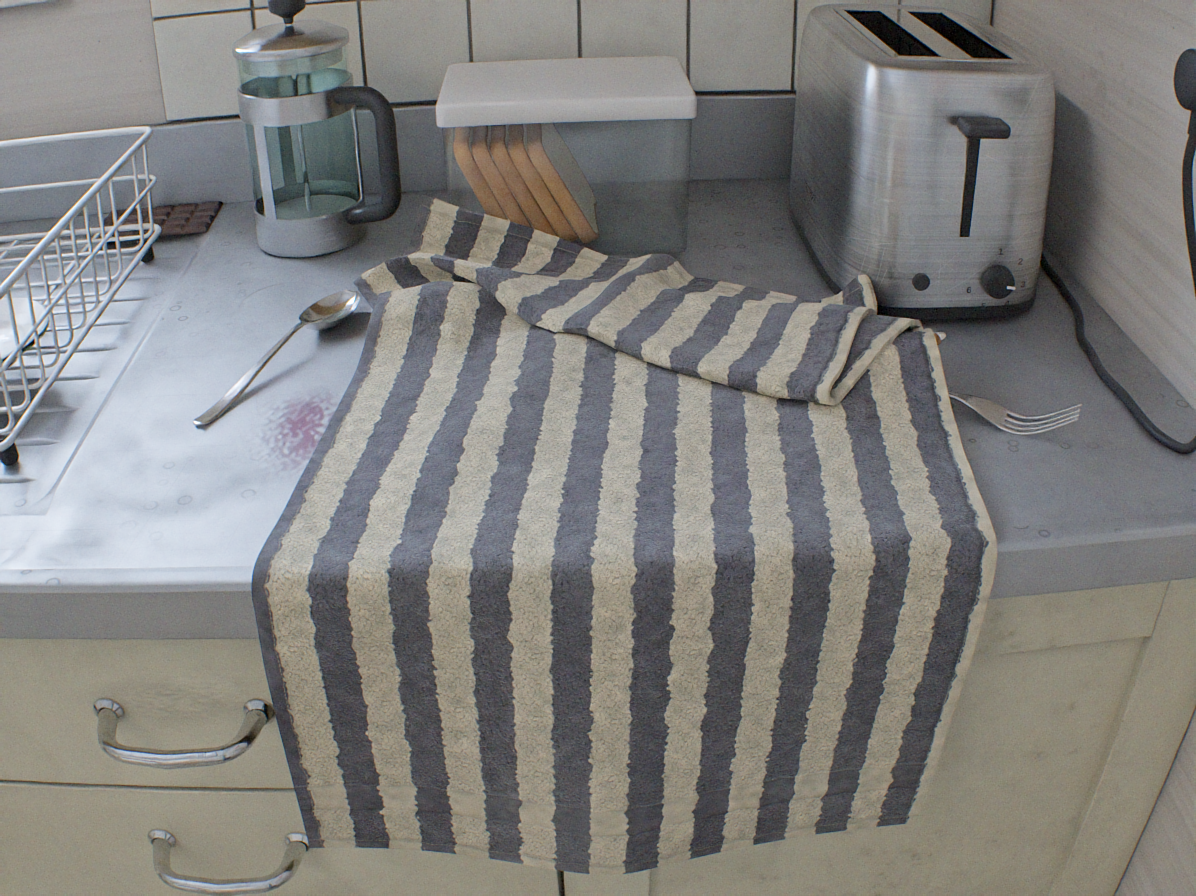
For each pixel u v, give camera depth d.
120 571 0.589
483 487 0.653
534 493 0.646
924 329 0.833
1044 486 0.657
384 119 0.894
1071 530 0.616
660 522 0.623
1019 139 0.769
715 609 0.602
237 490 0.659
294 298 0.887
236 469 0.678
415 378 0.765
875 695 0.650
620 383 0.756
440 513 0.631
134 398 0.753
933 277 0.815
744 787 0.670
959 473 0.662
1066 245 0.930
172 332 0.840
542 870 0.749
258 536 0.620
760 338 0.780
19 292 0.930
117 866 0.729
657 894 0.785
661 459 0.674
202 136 1.040
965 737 0.726
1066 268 0.934
